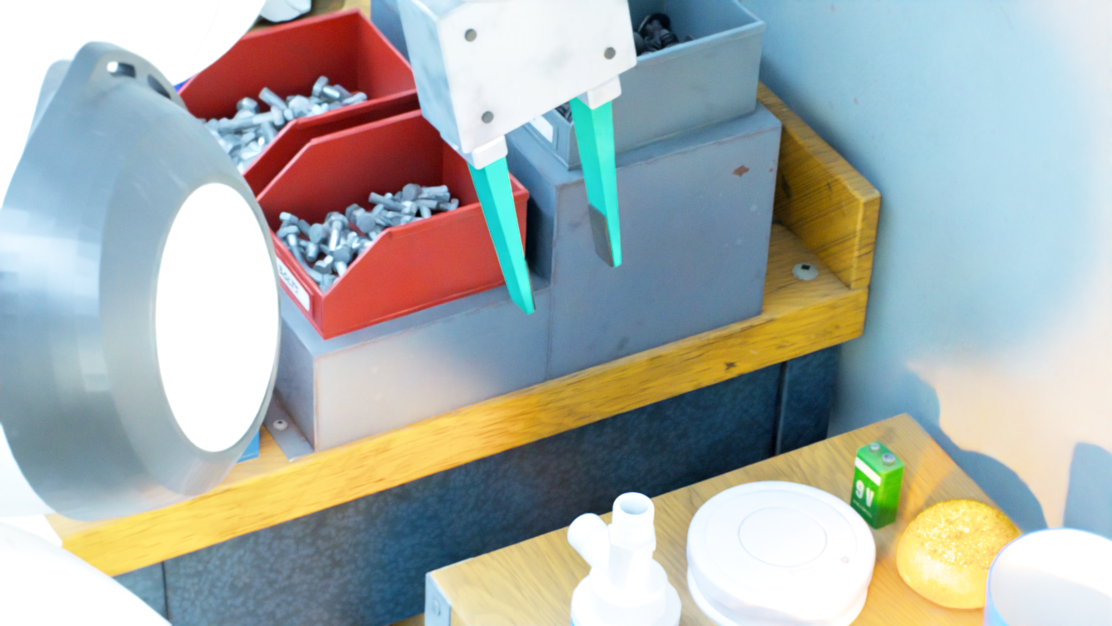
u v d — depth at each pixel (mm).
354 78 1721
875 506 1617
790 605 1529
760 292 1676
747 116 1605
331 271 1571
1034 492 1642
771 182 1626
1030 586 1479
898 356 1738
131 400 670
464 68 1198
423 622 2372
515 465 1671
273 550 1610
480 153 1238
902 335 1727
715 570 1547
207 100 1675
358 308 1534
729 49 1566
